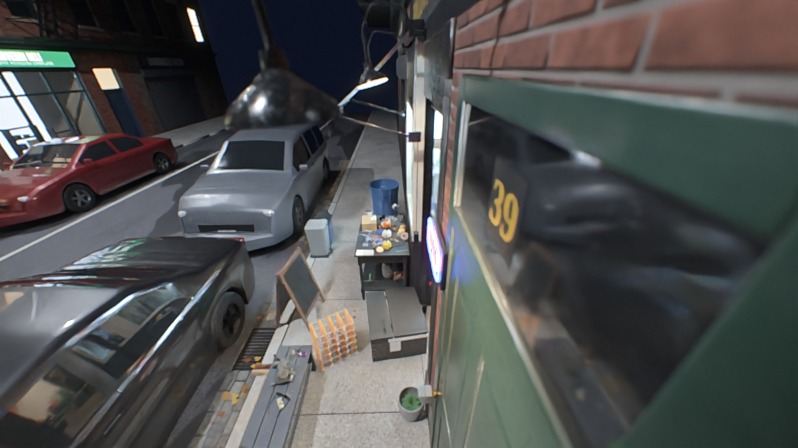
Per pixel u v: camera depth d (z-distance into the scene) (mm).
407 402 2602
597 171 379
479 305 921
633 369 329
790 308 184
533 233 559
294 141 6115
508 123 667
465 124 1058
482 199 877
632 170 305
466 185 1065
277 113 621
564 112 423
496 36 725
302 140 6528
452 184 1242
